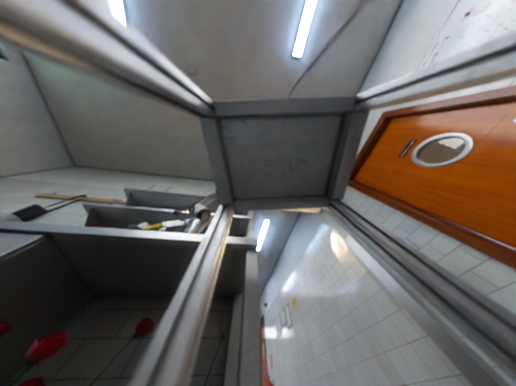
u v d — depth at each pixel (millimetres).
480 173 794
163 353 136
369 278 1244
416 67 1175
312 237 2274
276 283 3475
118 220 1067
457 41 951
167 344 143
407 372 893
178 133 2030
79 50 75
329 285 1703
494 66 129
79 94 1759
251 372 250
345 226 1578
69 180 1737
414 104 1153
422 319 802
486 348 146
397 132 1298
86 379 448
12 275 397
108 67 92
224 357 531
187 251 524
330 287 1681
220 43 1564
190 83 191
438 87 168
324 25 1518
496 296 651
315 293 1933
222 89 1780
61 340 305
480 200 776
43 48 72
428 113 1090
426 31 1169
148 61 121
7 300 397
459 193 856
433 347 808
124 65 92
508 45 121
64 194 1429
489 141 784
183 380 129
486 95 783
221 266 581
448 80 159
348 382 1251
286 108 303
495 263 669
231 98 1832
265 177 428
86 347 509
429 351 820
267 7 1439
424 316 797
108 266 556
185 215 1063
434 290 193
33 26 59
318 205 445
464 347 660
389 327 1032
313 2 1383
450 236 814
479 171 799
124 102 1817
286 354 2375
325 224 2006
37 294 458
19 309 424
